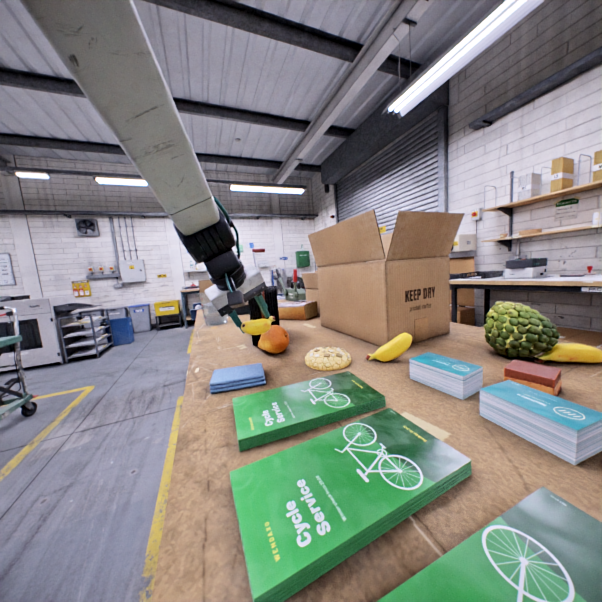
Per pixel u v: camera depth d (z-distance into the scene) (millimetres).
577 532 143
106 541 991
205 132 4344
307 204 6829
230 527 189
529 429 250
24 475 1388
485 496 197
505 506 188
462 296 3029
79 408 2117
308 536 165
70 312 3790
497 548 138
